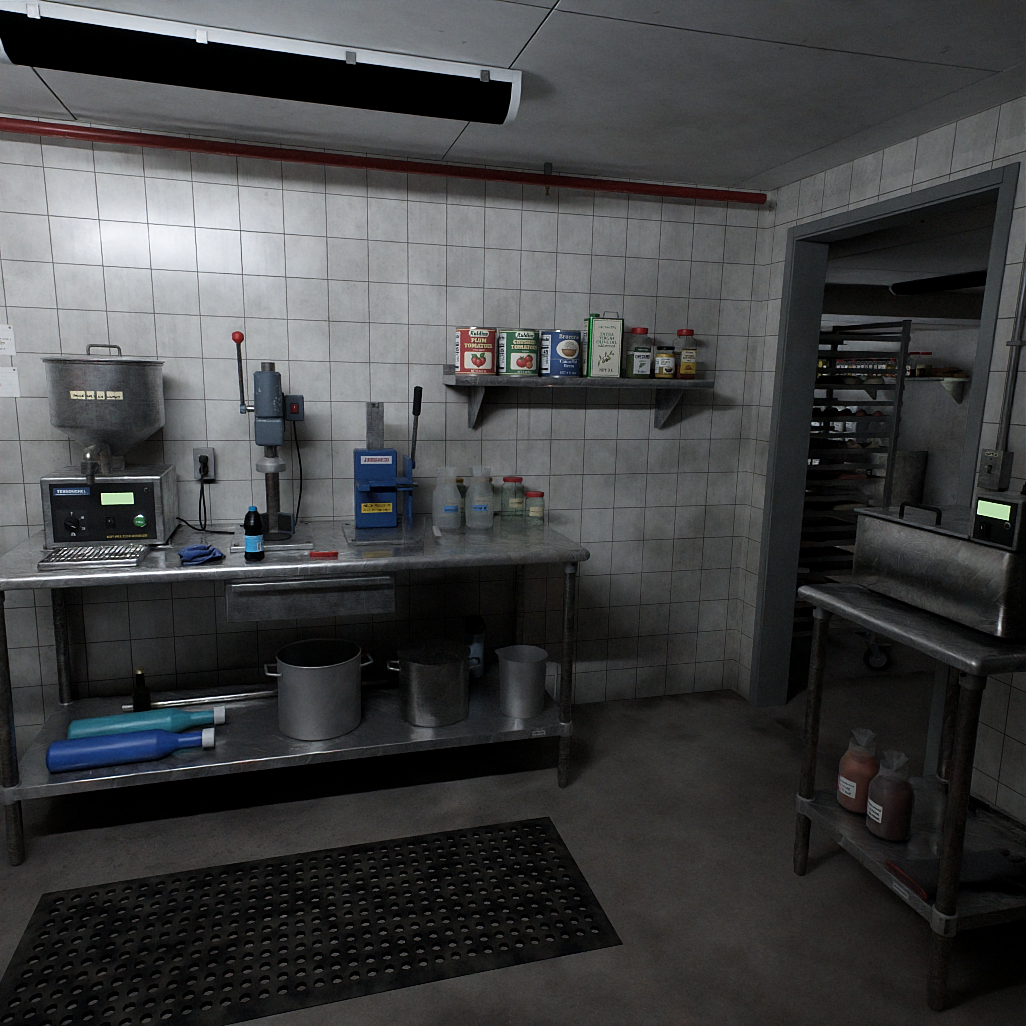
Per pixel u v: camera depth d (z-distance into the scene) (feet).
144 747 7.906
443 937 6.698
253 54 6.177
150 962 6.395
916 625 6.166
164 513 8.217
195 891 7.237
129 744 7.879
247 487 9.667
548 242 10.144
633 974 6.388
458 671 8.856
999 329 7.490
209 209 9.012
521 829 8.271
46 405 8.921
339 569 7.839
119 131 8.295
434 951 6.539
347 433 9.879
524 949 6.582
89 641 9.494
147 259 8.932
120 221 8.796
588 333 10.036
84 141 8.576
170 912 7.009
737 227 10.825
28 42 5.837
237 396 9.447
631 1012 6.018
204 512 9.057
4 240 8.539
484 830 8.239
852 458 29.607
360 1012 5.968
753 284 11.047
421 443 10.160
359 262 9.554
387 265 9.649
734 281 10.959
